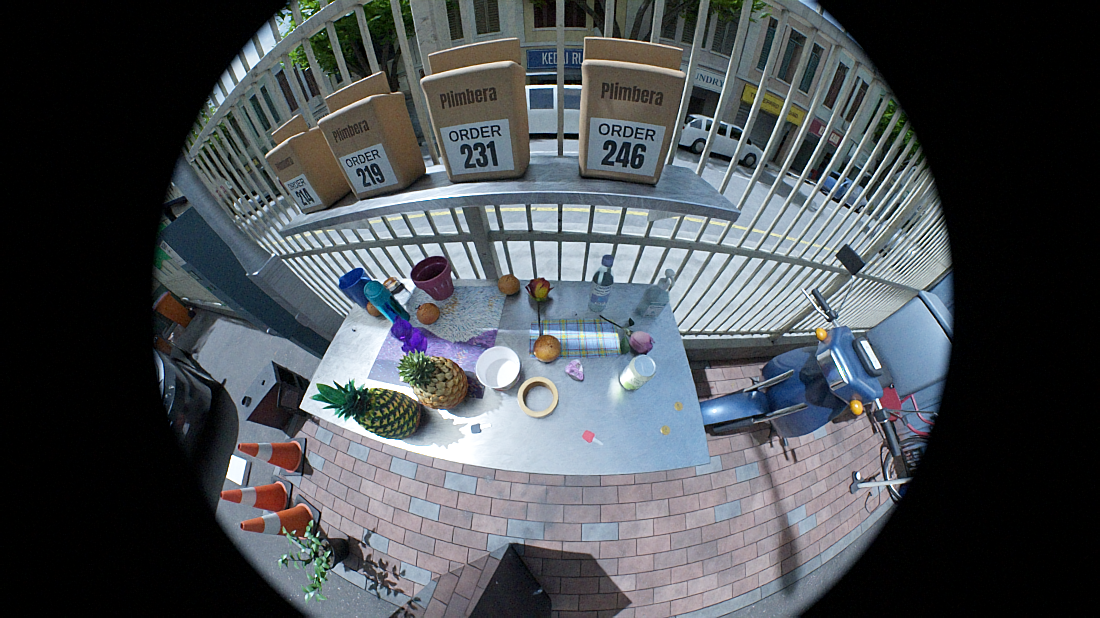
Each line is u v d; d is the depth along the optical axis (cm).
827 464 77.0
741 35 20.0
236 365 123.6
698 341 129.5
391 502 85.5
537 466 41.4
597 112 27.0
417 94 35.9
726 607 40.6
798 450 90.7
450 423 46.9
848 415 93.6
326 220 35.2
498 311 68.7
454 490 95.6
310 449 94.6
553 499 94.7
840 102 20.6
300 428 102.3
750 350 129.5
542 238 72.2
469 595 37.2
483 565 60.1
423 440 43.7
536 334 63.3
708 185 38.7
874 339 57.9
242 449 51.6
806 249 61.8
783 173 42.3
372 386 51.5
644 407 49.2
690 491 90.9
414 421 42.9
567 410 49.5
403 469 99.5
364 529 71.1
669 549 71.5
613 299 71.7
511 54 22.6
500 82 23.4
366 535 69.0
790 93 25.7
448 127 28.4
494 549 75.9
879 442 67.5
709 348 126.3
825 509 57.8
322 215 36.3
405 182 36.9
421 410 48.5
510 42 21.0
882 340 52.7
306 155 28.2
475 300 71.8
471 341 61.7
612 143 30.5
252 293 63.6
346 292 61.5
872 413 85.7
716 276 81.7
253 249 47.7
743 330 119.2
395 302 59.4
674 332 62.9
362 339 61.6
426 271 70.2
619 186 34.4
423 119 41.1
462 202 34.3
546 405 50.4
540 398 51.5
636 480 99.0
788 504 70.3
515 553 72.9
